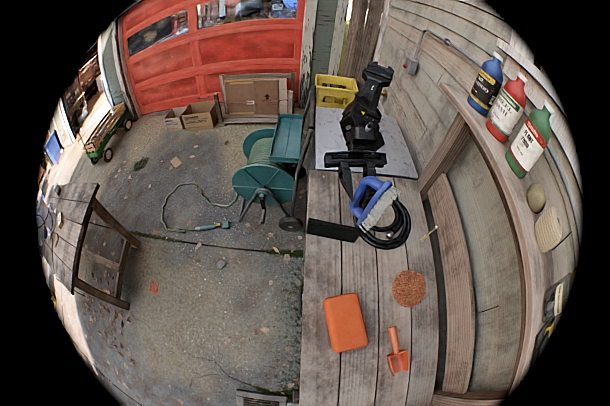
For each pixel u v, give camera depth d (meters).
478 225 0.591
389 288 0.653
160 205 1.672
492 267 0.489
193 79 2.106
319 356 0.534
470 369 0.365
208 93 2.326
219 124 2.245
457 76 0.613
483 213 0.561
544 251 0.196
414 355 0.530
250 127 2.228
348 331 0.535
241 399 0.941
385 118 1.179
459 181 0.714
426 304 0.624
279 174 1.241
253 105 2.178
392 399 0.444
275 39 1.772
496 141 0.351
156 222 1.585
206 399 0.912
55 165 1.894
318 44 1.736
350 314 0.561
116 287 1.071
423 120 0.974
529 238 0.221
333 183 0.846
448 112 0.748
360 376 0.500
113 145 2.081
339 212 0.783
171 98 2.293
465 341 0.447
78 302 0.946
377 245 0.710
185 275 1.400
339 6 1.296
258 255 1.541
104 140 1.712
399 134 1.112
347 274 0.671
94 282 1.157
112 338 0.941
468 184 0.660
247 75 1.906
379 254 0.712
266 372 1.116
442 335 0.657
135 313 1.154
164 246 1.490
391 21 1.134
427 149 0.964
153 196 1.712
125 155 1.975
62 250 0.540
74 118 2.100
